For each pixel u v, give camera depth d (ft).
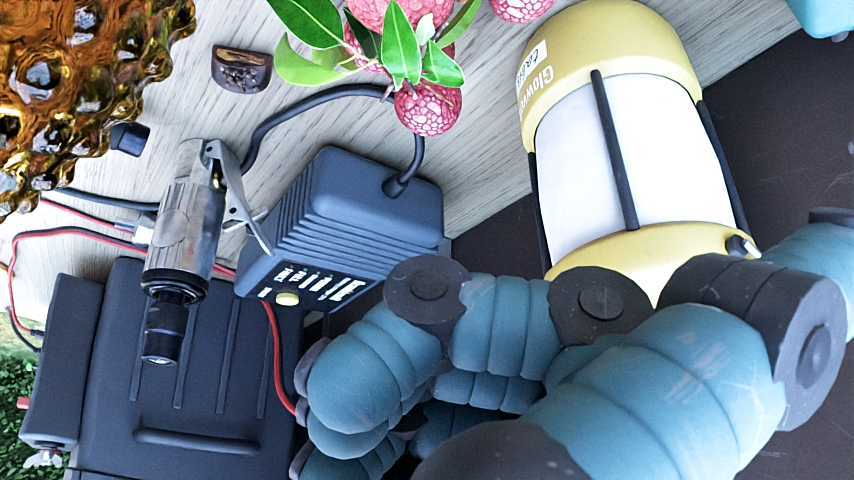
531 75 0.764
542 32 0.765
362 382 0.217
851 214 0.180
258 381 1.615
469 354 0.241
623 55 0.662
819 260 0.165
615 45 0.674
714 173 0.610
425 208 1.094
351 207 0.983
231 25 0.784
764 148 0.776
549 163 0.701
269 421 1.583
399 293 0.247
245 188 1.202
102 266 1.596
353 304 1.844
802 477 0.589
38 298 1.896
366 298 1.774
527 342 0.236
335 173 0.988
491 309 0.240
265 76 0.837
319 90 0.917
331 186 0.971
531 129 0.776
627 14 0.701
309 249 1.114
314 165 1.021
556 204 0.669
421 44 0.541
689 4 0.741
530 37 0.815
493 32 0.806
